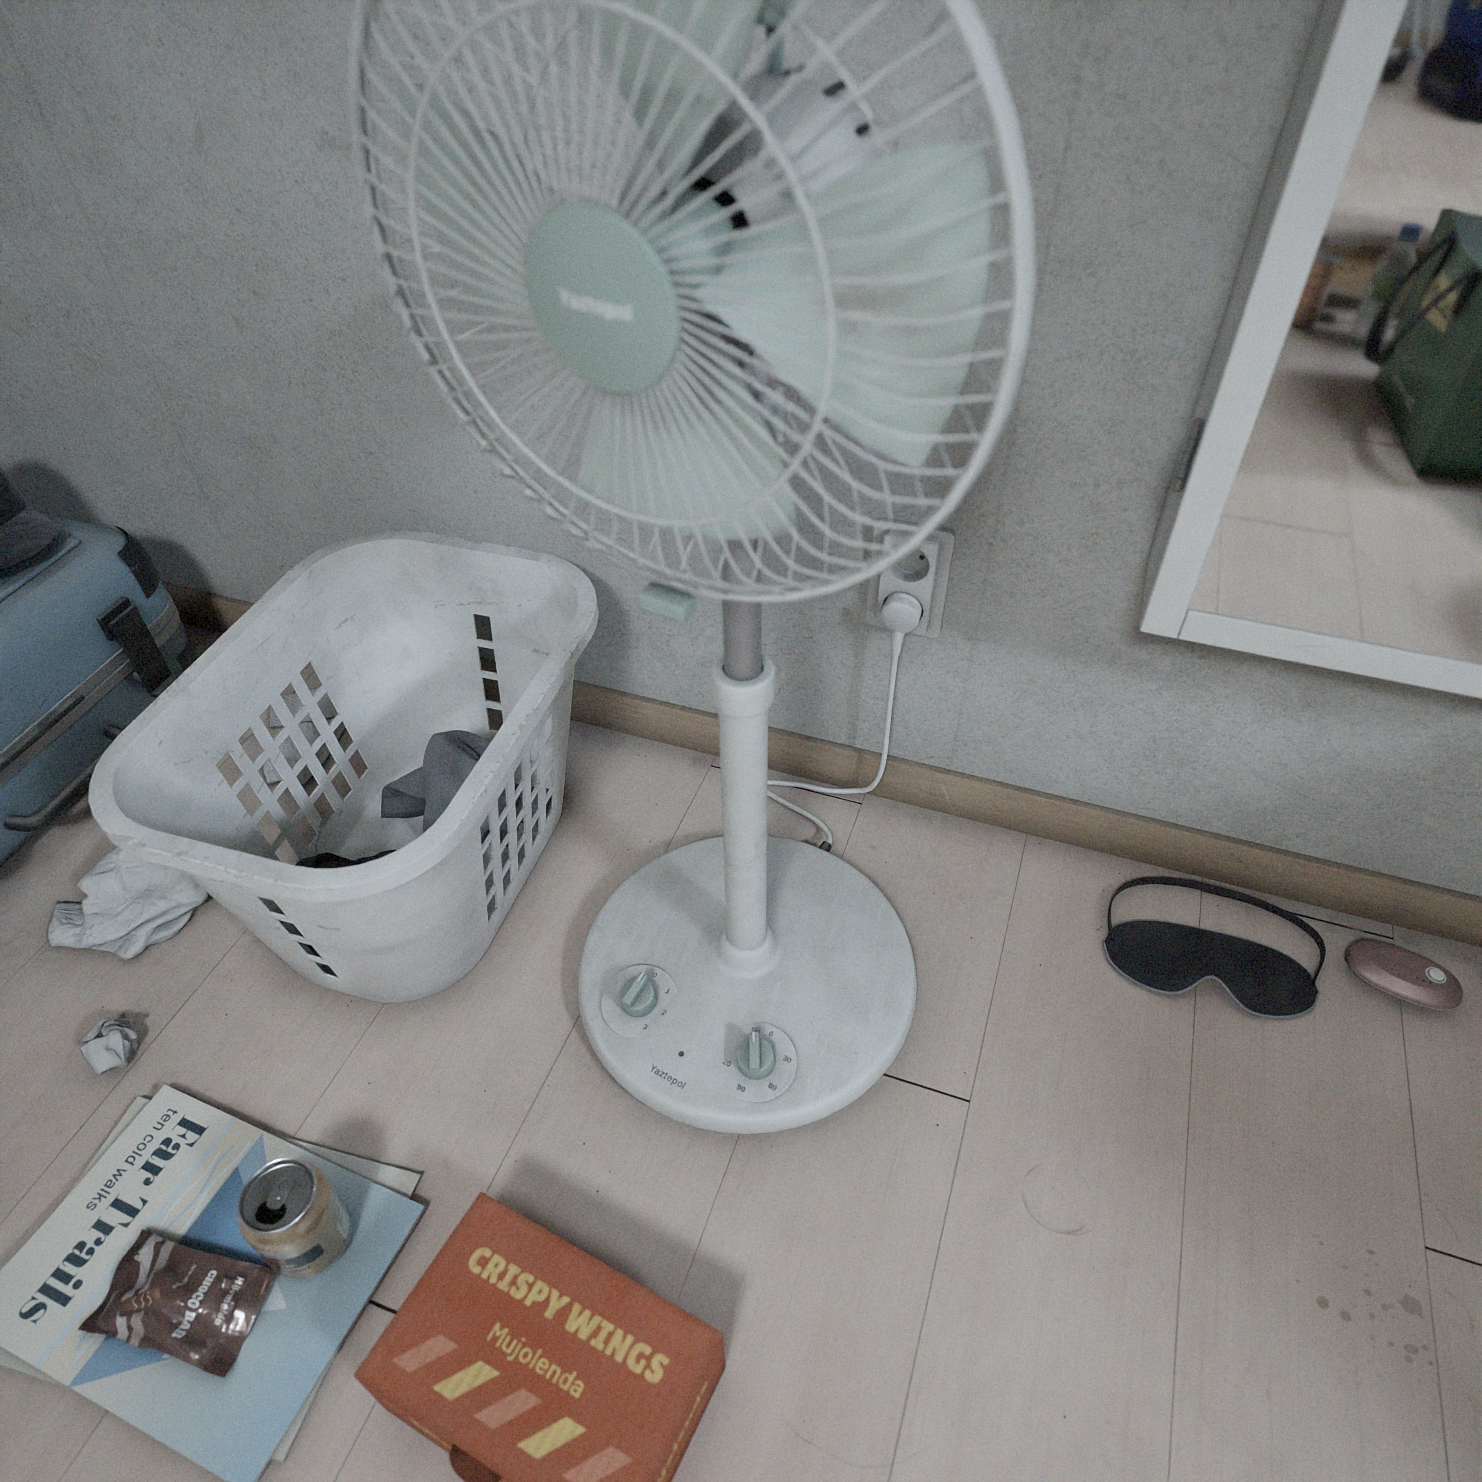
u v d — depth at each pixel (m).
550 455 1.036
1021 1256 0.835
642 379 0.470
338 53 0.837
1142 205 0.716
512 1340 0.720
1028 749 1.080
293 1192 0.779
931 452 0.893
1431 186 0.556
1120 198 0.717
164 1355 0.780
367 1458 0.743
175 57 0.888
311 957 0.951
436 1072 0.954
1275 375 0.645
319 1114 0.927
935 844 1.140
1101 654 0.971
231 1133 0.902
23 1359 0.777
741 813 0.825
